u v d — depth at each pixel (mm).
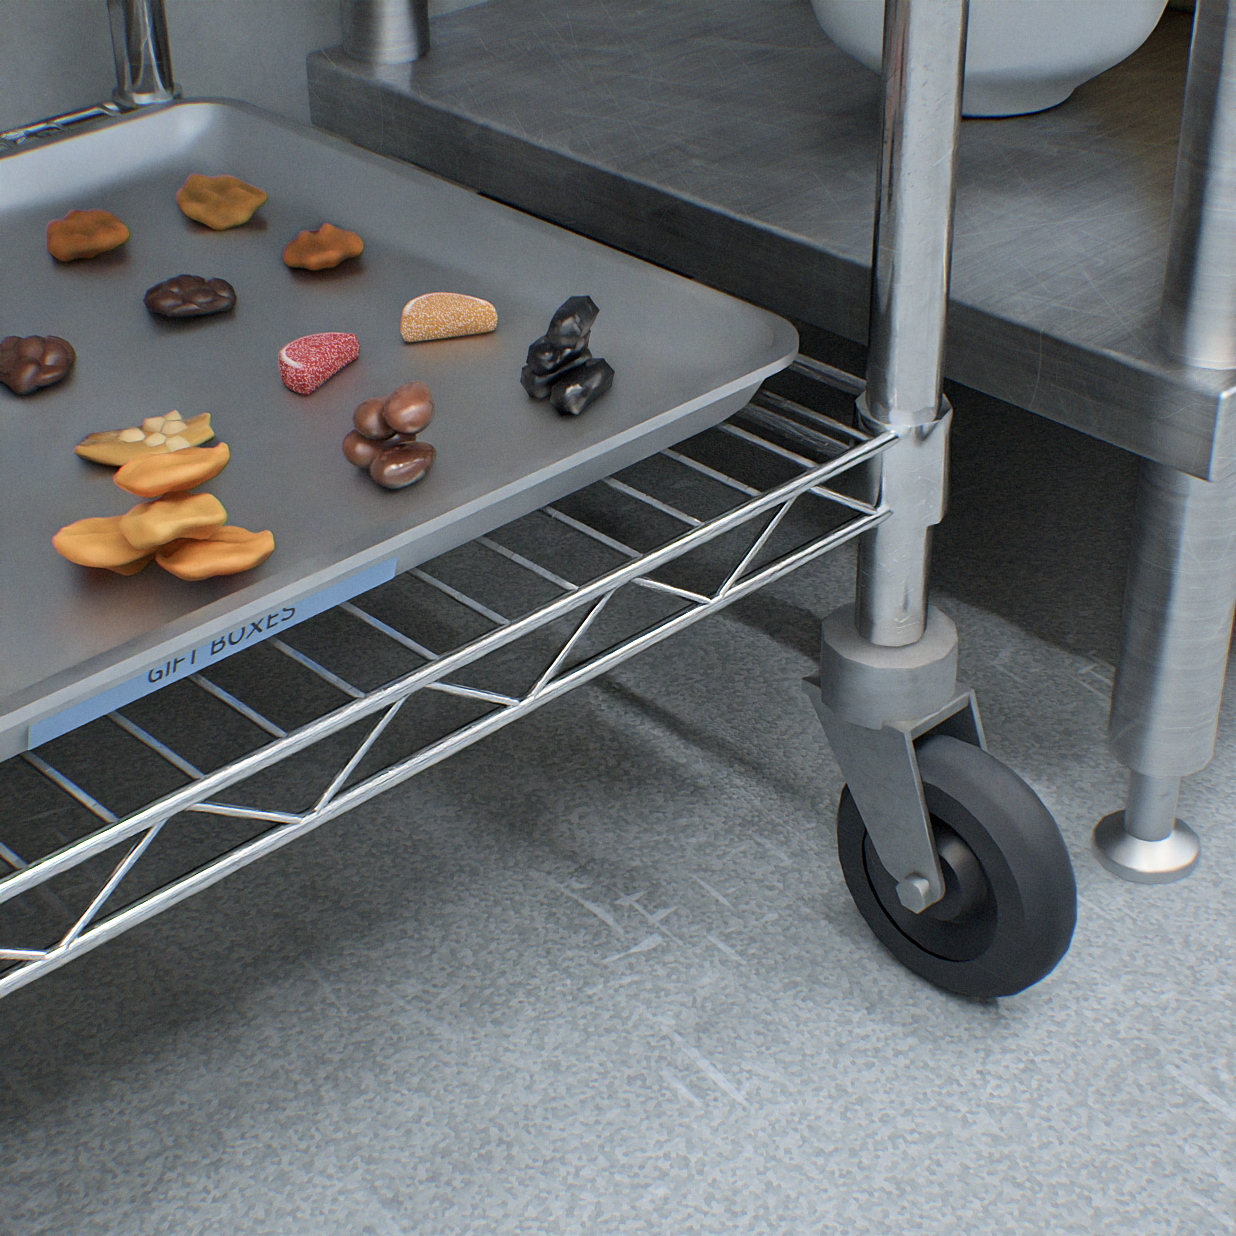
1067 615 1059
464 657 635
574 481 697
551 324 729
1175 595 826
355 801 626
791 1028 826
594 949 864
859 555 784
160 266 851
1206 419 771
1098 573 1090
